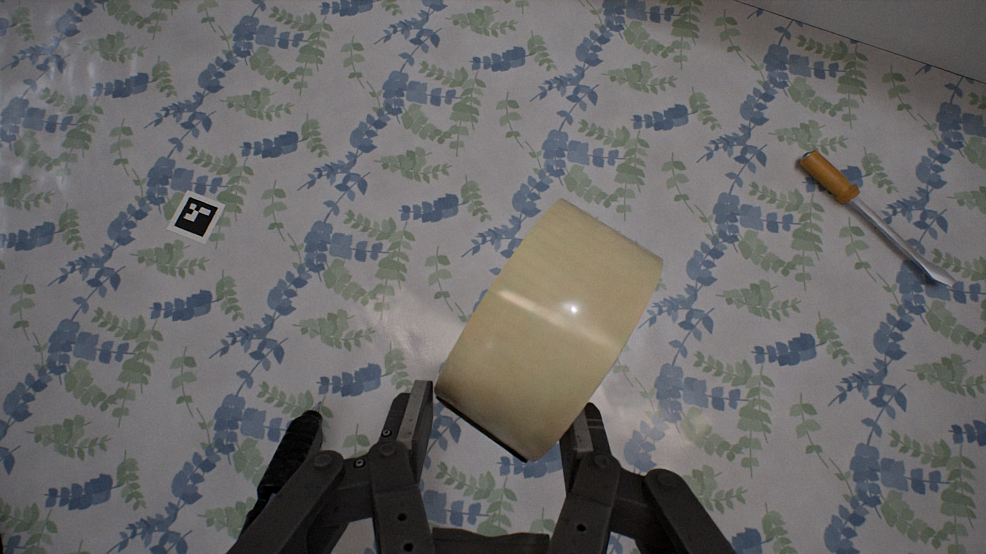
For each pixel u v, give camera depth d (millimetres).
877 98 619
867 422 536
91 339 568
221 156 614
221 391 553
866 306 563
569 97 625
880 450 530
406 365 556
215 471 535
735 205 591
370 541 518
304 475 146
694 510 138
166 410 549
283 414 547
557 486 527
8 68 646
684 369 551
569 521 128
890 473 525
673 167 603
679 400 544
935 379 545
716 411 541
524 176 603
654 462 531
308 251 587
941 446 530
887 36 614
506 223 590
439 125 619
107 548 520
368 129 620
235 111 628
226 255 587
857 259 575
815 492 522
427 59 640
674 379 549
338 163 610
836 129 610
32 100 635
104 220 599
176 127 624
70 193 607
